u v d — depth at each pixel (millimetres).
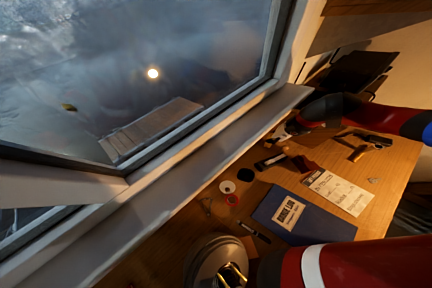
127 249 212
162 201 252
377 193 504
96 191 186
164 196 257
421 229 881
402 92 607
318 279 137
